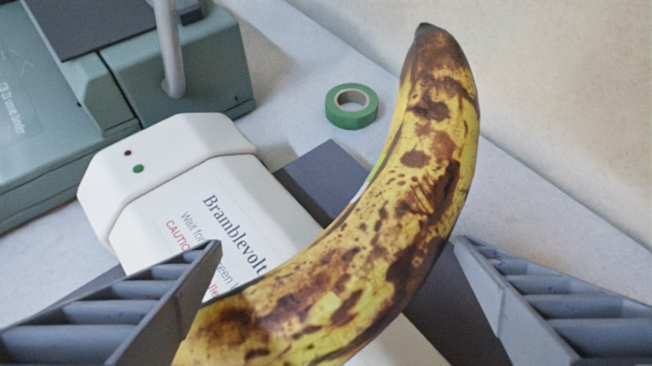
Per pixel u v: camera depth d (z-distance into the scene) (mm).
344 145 427
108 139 361
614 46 304
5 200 336
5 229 353
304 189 333
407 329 226
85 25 361
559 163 396
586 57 324
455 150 134
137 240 253
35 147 352
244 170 293
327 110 441
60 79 413
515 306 90
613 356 81
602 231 355
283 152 422
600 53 314
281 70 512
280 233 251
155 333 86
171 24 305
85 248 352
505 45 378
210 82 393
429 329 259
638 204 352
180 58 329
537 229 357
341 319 109
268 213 262
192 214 260
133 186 271
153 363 85
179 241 247
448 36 163
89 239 358
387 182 129
